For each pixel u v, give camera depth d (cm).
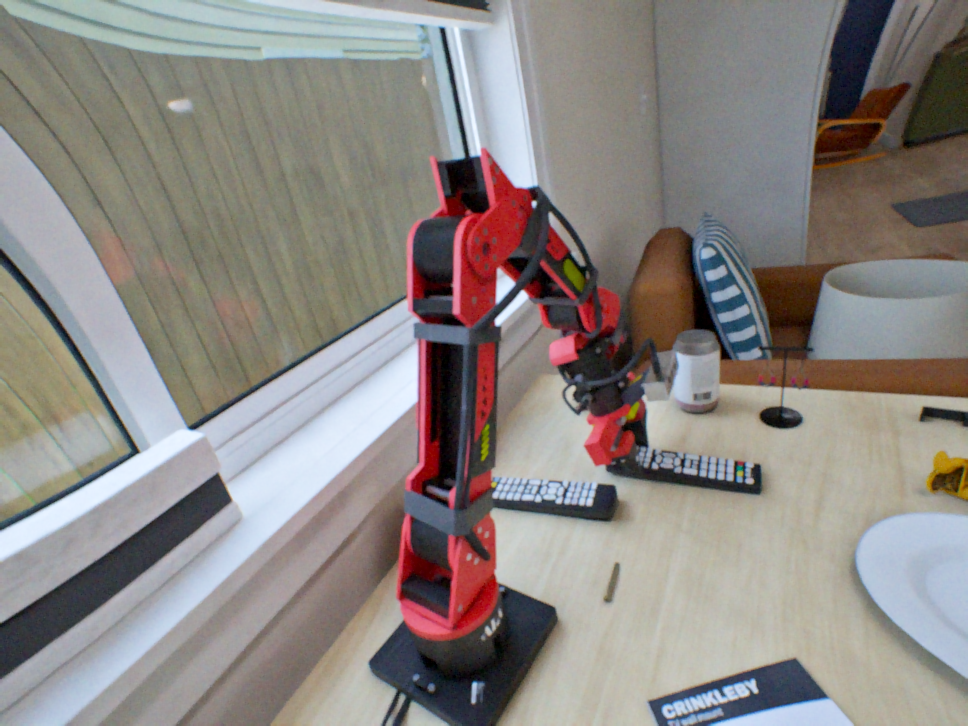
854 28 801.2
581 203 139.3
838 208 441.4
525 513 67.2
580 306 58.6
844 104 836.1
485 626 45.5
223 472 59.5
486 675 46.8
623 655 47.6
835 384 107.6
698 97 214.0
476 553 45.3
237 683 52.3
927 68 596.0
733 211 228.8
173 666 44.9
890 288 142.7
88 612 41.9
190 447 47.7
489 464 45.7
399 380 76.7
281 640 57.0
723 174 223.6
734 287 125.9
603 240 159.3
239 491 57.9
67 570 40.0
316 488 55.5
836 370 108.3
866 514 56.5
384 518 71.9
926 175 475.5
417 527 46.0
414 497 45.1
